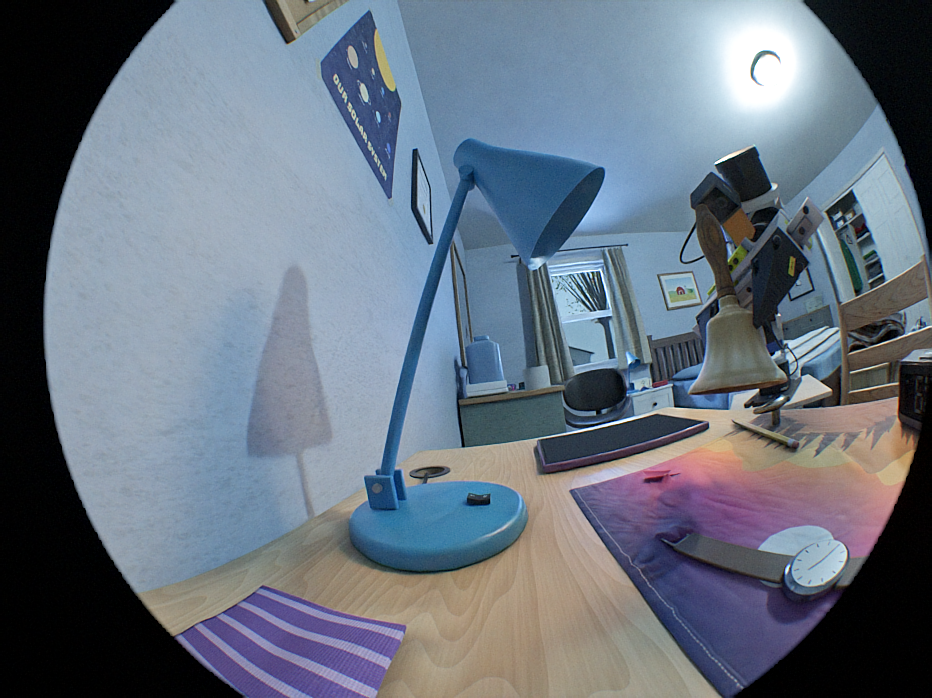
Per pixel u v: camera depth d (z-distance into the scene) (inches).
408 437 21.73
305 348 10.67
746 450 6.71
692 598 2.05
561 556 5.05
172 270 3.91
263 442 6.86
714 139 56.93
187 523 2.44
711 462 7.33
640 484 8.03
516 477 12.30
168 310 3.78
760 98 33.31
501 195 9.64
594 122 58.55
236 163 6.05
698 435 10.96
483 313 115.32
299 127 9.69
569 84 46.98
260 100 6.28
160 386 3.20
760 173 6.23
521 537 6.42
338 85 12.82
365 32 15.12
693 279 113.66
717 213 7.77
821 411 5.14
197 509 3.05
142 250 2.68
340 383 13.21
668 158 69.95
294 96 8.57
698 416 14.46
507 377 108.52
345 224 15.62
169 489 2.40
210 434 4.64
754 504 3.61
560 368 102.32
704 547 3.20
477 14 29.13
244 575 2.67
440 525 6.41
